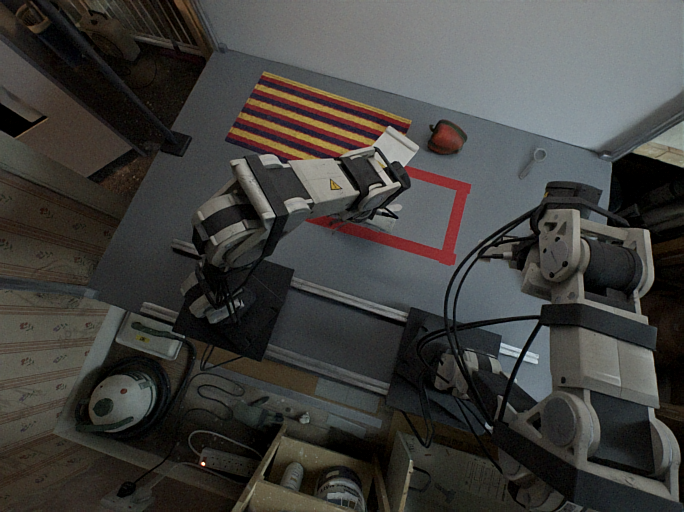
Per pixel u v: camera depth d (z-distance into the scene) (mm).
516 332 639
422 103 779
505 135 760
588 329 242
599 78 576
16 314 942
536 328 288
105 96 1708
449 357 491
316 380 1351
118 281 649
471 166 736
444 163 737
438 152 720
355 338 630
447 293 359
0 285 465
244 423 1290
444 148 700
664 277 1485
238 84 783
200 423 1300
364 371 614
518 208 711
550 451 228
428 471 1255
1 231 841
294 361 597
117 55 1709
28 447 1071
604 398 224
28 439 1095
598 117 658
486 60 617
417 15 574
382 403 1336
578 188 325
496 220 702
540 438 242
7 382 968
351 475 1113
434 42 616
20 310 951
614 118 648
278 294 624
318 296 650
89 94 1386
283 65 801
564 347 253
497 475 1255
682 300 1334
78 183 1030
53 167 935
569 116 681
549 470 220
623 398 223
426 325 605
